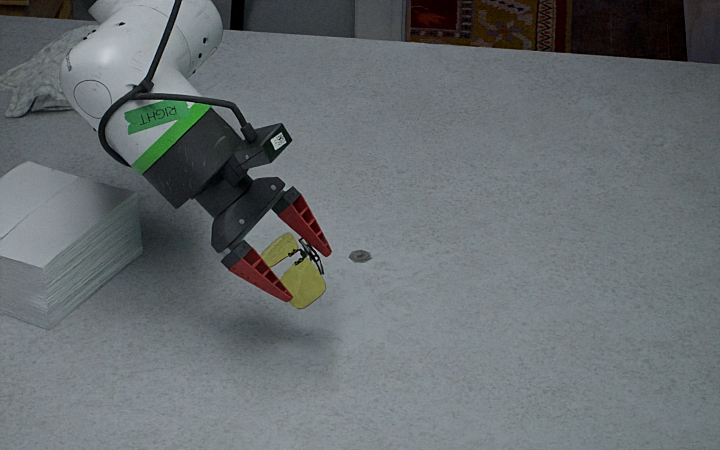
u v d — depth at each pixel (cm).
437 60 285.2
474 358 226.6
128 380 222.2
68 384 221.4
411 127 269.4
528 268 241.8
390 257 243.3
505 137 267.6
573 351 228.0
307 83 279.1
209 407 218.4
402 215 251.2
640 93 278.2
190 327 230.7
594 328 231.7
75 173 258.4
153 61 212.1
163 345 227.7
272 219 250.0
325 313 233.4
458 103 275.0
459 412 218.4
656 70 283.9
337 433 215.1
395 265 241.9
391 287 238.0
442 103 275.0
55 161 260.8
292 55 285.8
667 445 214.1
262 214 220.4
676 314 234.3
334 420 216.9
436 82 279.9
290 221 223.2
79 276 232.5
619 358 227.0
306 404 219.2
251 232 247.5
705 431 216.2
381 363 225.6
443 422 216.9
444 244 245.9
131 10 220.2
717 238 247.9
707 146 266.5
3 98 274.4
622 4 484.9
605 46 466.6
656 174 260.3
